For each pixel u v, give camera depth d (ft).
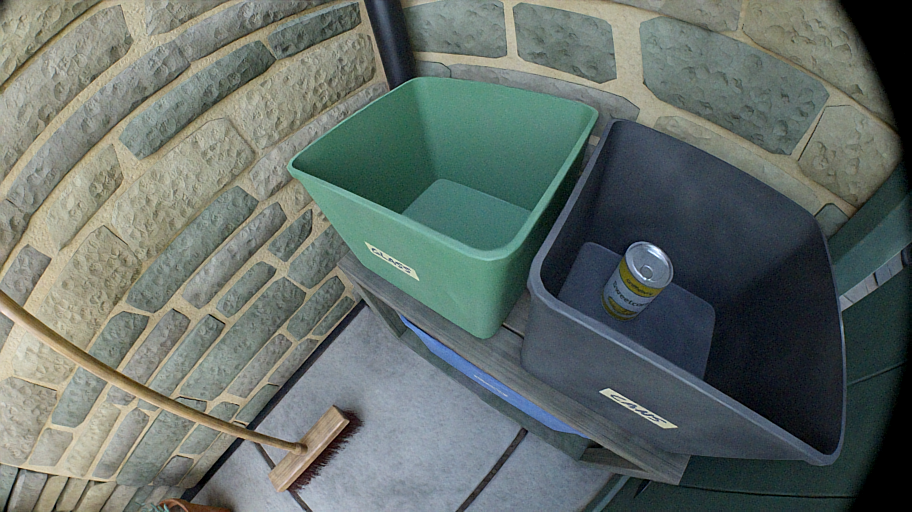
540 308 0.650
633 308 1.093
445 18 1.336
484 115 1.406
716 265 0.960
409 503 1.959
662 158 0.893
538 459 1.981
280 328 2.451
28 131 0.448
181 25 0.822
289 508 2.012
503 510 1.788
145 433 1.522
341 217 1.194
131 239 1.125
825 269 0.374
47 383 0.784
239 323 2.037
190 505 1.535
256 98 1.386
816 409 0.258
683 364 1.001
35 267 0.666
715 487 0.695
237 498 2.081
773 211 0.604
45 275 0.729
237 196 1.610
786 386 0.409
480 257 0.671
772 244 0.666
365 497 2.035
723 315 0.980
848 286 0.411
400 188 1.789
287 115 1.595
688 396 0.445
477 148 1.620
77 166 0.739
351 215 1.079
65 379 0.896
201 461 2.126
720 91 0.674
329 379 2.766
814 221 0.449
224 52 1.086
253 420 2.695
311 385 2.757
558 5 0.928
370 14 1.273
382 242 1.098
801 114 0.423
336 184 1.402
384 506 1.968
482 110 1.388
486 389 2.291
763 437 0.303
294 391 2.744
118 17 0.553
